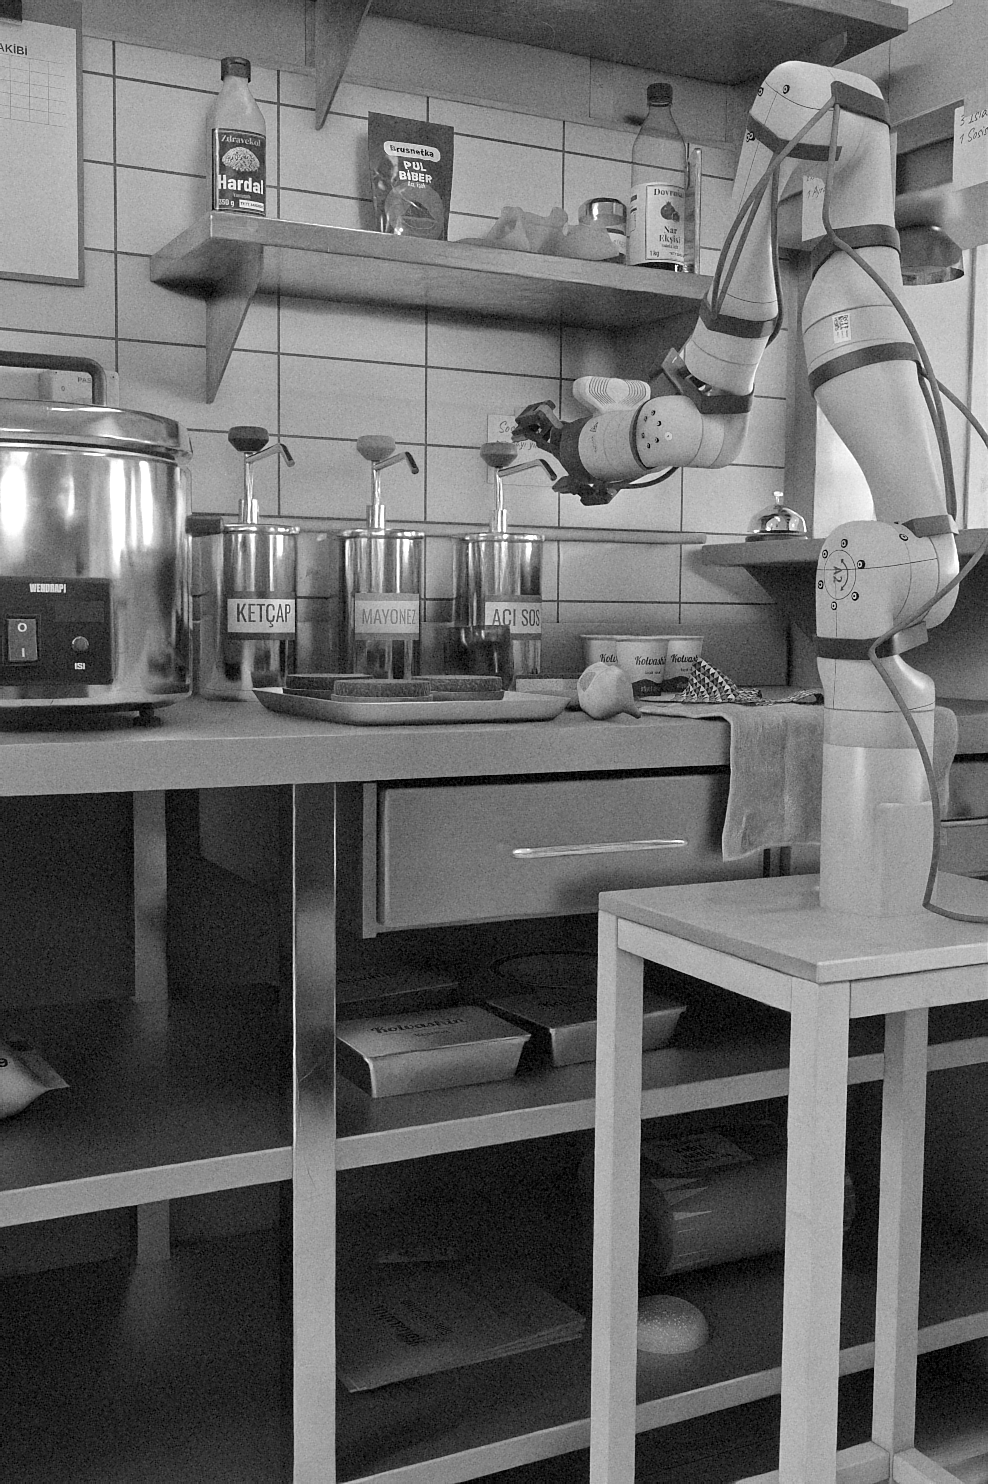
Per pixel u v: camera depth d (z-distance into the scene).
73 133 1.764
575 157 2.071
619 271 1.834
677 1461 1.793
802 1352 1.143
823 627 1.318
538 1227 1.971
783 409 2.259
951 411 2.414
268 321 1.893
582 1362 1.616
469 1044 1.498
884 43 2.079
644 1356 1.630
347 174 1.926
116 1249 1.899
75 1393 1.541
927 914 1.300
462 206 2.000
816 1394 1.145
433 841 1.355
